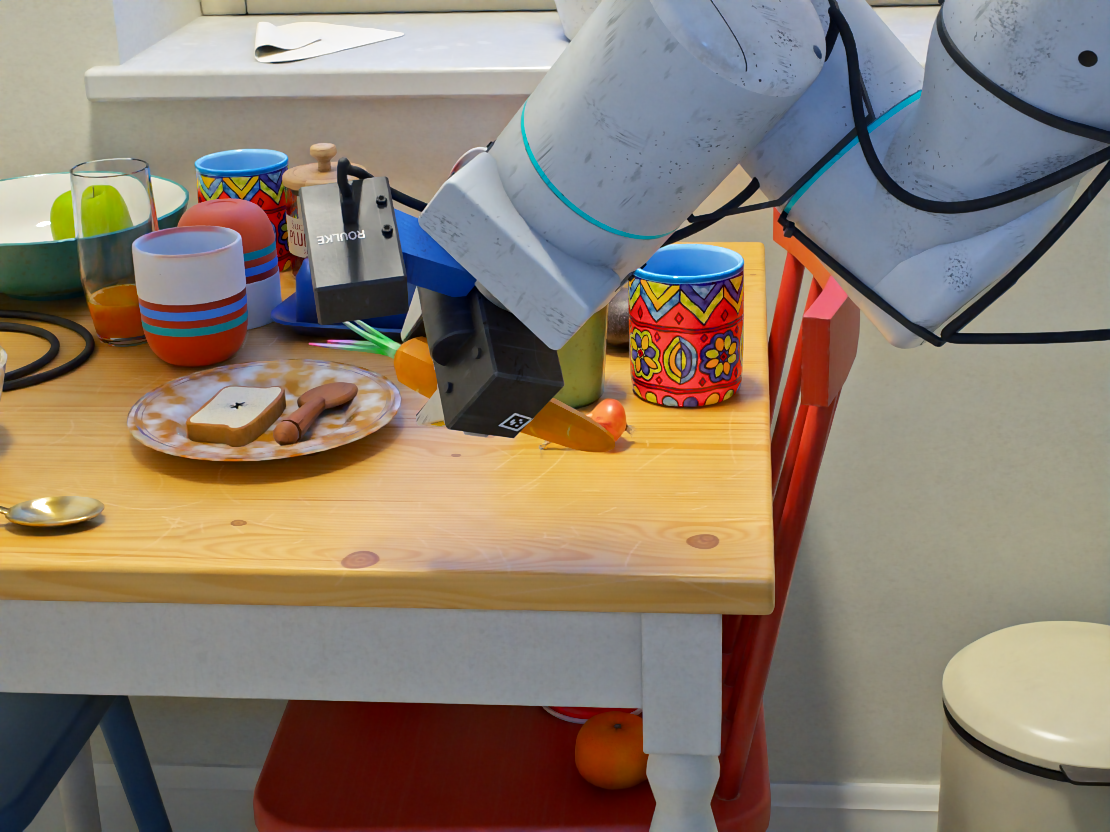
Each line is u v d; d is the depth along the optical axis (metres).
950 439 1.768
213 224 1.456
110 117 1.731
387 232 0.914
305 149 1.724
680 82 0.807
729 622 1.543
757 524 1.116
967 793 1.640
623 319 1.385
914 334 0.891
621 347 1.405
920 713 1.882
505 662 1.137
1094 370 1.728
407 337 1.051
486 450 1.236
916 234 0.864
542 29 1.822
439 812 1.345
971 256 0.862
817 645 1.865
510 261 0.883
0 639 1.167
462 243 0.892
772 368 1.524
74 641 1.162
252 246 1.466
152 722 1.979
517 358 0.943
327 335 1.456
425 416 1.018
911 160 0.851
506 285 0.892
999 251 0.860
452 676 1.145
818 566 1.832
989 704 1.613
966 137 0.820
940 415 1.760
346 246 0.911
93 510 1.150
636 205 0.862
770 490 1.166
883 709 1.885
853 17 0.893
